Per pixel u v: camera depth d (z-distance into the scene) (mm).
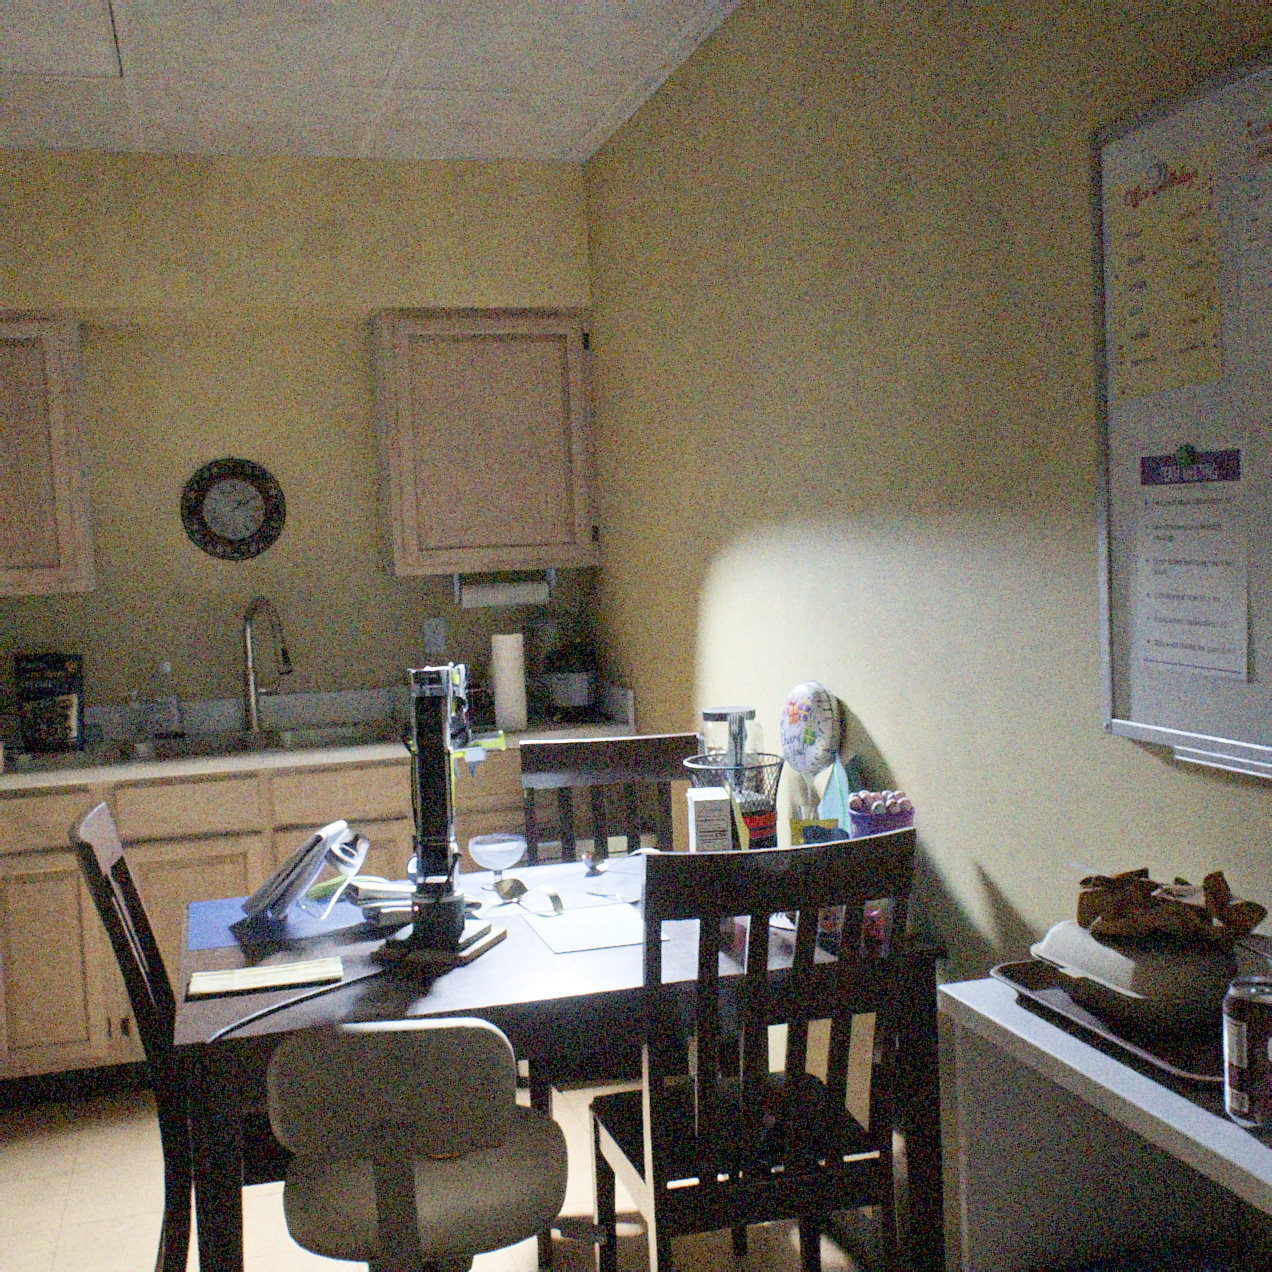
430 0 3179
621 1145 2537
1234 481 1778
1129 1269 1752
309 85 3716
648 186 3991
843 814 2757
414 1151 1965
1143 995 1531
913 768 2678
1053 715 2221
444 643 4886
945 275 2457
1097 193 1999
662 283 3924
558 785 3498
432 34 3391
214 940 2777
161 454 4627
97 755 4272
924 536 2584
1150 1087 1421
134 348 4591
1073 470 2131
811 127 2941
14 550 4225
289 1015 2313
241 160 4328
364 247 4433
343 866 2855
